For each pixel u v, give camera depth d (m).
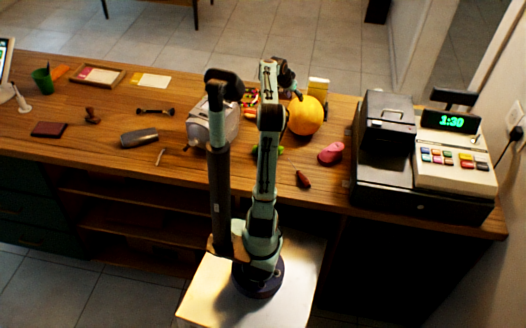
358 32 3.896
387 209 1.240
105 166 1.334
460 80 3.400
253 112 1.504
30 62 1.734
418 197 1.176
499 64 1.455
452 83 3.363
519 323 1.085
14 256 2.096
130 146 1.384
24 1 4.102
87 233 1.900
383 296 1.684
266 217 1.004
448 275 1.471
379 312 1.796
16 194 1.638
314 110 1.381
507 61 1.396
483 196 1.155
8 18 3.844
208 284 1.232
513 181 1.236
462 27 4.075
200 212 1.535
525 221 1.135
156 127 1.474
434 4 2.511
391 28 3.773
